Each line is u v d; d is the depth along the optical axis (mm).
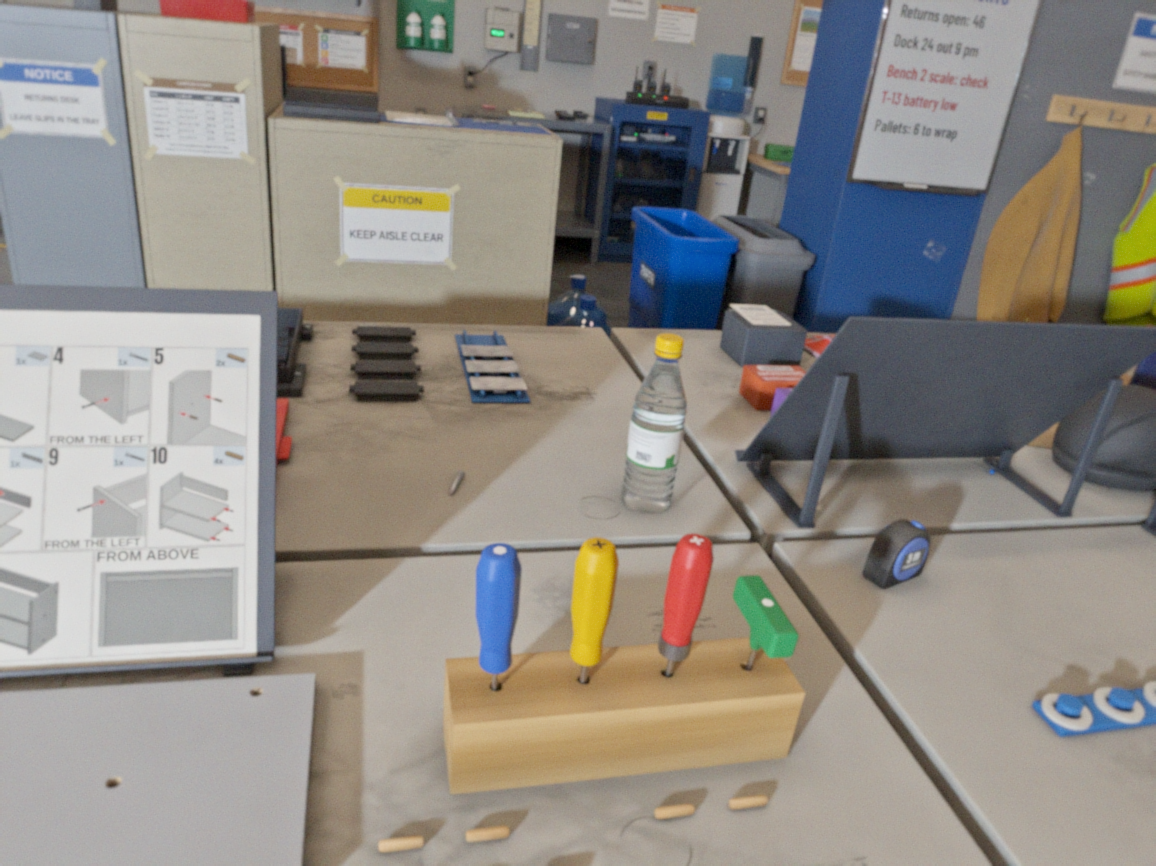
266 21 5040
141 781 584
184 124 2475
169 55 2391
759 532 1032
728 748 667
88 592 688
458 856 576
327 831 583
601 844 596
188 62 2409
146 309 735
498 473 1078
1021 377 1038
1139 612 932
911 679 792
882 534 921
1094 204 3291
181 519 714
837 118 3059
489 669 606
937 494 1148
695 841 606
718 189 5739
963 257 3266
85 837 540
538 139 2721
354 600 817
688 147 5538
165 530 710
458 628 795
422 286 2852
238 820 565
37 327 711
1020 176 3164
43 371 706
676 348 949
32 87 2346
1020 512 1124
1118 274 3380
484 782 624
